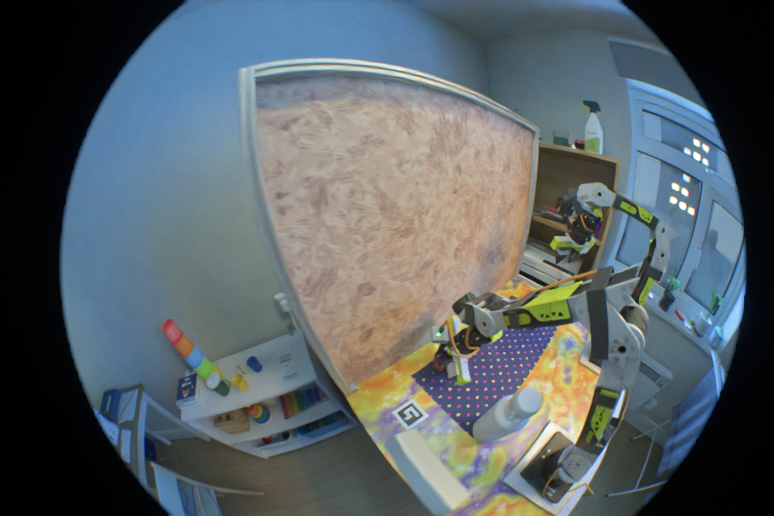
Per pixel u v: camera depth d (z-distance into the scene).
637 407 0.364
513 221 0.619
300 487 0.511
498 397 0.392
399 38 0.476
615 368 0.108
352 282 0.332
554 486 0.125
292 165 0.204
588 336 0.465
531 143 0.524
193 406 0.320
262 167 0.181
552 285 0.254
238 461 0.513
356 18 0.337
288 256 0.249
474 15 0.386
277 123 0.167
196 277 0.468
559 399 0.332
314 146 0.209
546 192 0.883
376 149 0.260
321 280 0.295
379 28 0.409
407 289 0.422
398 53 0.523
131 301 0.238
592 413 0.122
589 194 0.310
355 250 0.312
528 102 0.723
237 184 0.471
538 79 0.583
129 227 0.195
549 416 0.302
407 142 0.283
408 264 0.394
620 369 0.101
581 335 0.490
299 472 0.606
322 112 0.192
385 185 0.295
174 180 0.301
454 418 0.364
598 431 0.101
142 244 0.262
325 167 0.231
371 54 0.479
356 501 0.496
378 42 0.455
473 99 0.293
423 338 0.552
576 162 0.657
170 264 0.376
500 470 0.223
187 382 0.375
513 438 0.285
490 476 0.216
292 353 0.681
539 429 0.282
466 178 0.395
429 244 0.407
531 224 1.043
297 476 0.577
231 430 0.473
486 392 0.412
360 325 0.383
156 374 0.331
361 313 0.372
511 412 0.212
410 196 0.332
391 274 0.378
